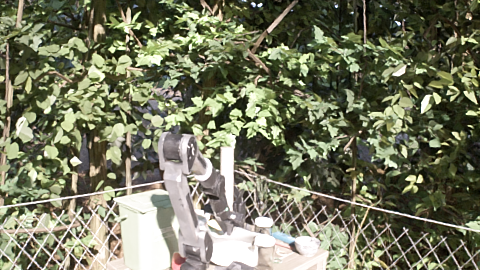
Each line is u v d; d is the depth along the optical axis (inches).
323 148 89.26
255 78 114.64
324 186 149.03
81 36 123.55
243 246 65.06
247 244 66.23
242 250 63.43
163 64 108.34
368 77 98.42
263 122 96.54
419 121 106.35
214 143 98.52
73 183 105.51
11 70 78.81
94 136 111.10
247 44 103.28
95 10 109.44
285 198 110.82
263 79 111.67
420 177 91.71
